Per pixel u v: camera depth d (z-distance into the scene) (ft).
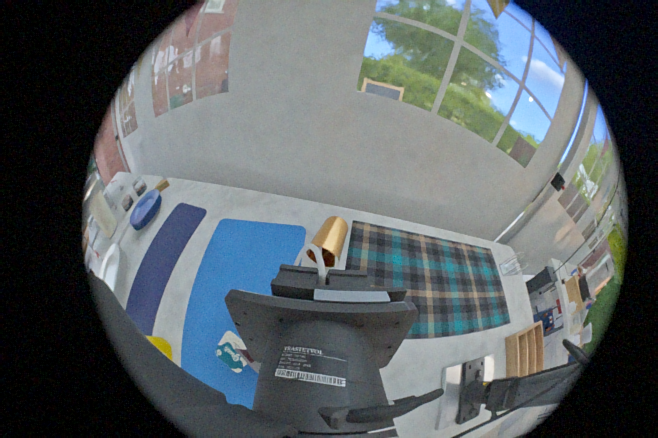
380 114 1.599
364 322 0.242
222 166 2.228
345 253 1.369
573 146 0.725
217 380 0.475
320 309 0.227
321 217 1.571
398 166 2.064
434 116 1.473
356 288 0.291
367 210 2.736
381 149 1.927
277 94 1.376
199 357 0.526
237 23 0.487
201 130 1.644
